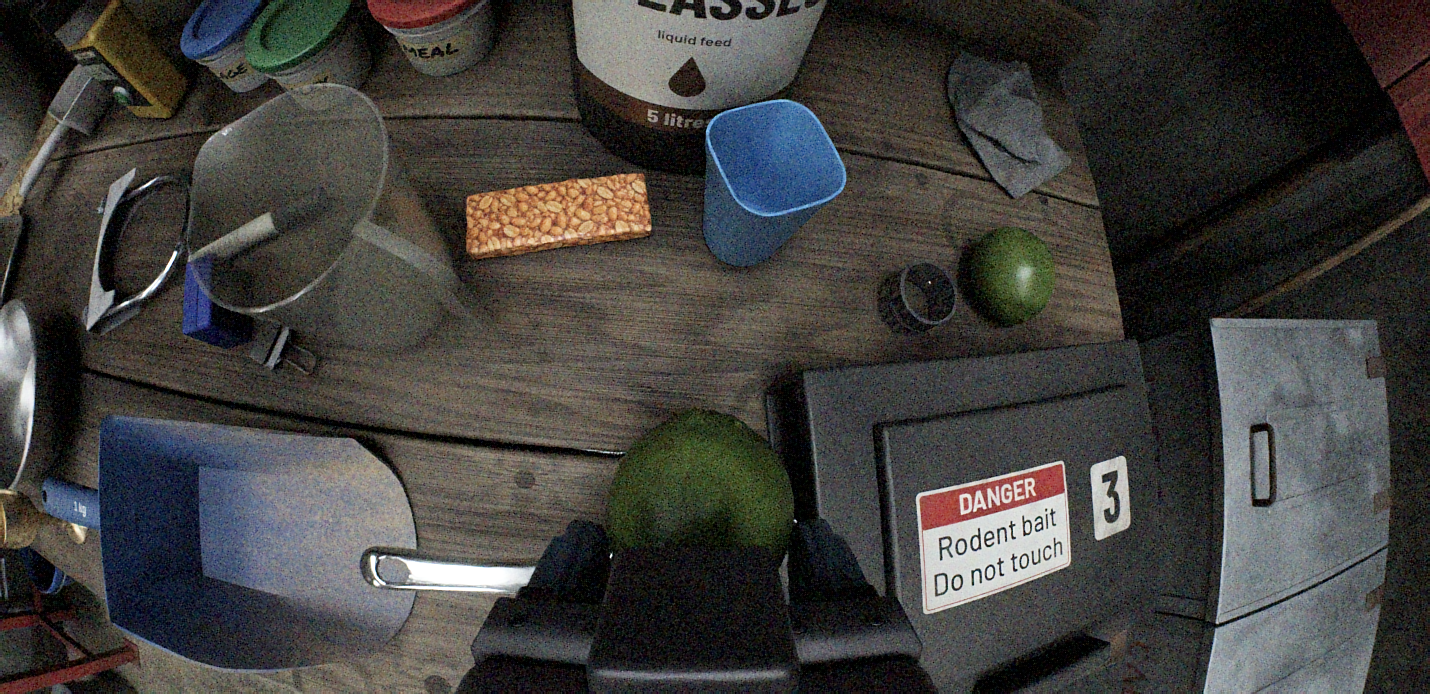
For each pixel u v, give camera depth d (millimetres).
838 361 329
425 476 277
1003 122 373
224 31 256
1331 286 588
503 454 288
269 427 267
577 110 352
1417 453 313
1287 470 439
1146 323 1208
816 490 226
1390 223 349
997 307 321
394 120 334
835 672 84
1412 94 87
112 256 267
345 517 260
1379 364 412
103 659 588
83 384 237
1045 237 383
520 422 294
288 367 279
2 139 208
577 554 139
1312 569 378
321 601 243
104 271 259
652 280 327
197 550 228
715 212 280
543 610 103
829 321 335
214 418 260
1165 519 577
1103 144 584
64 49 274
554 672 84
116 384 247
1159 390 634
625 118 295
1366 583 319
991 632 207
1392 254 410
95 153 285
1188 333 581
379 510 265
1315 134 390
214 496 244
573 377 305
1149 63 416
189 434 192
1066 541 224
